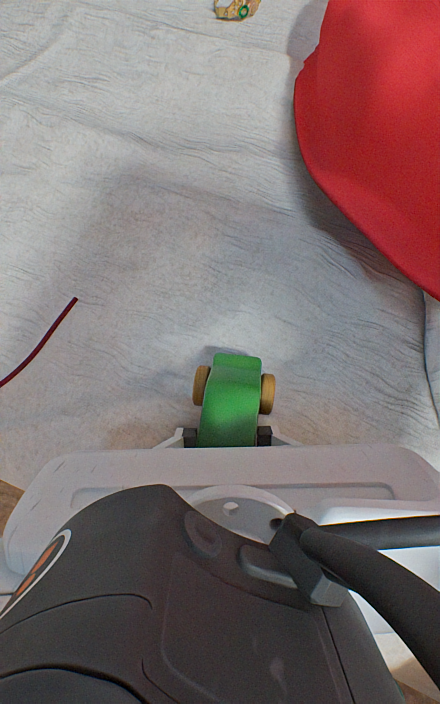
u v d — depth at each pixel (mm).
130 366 298
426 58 197
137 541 70
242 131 363
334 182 274
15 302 322
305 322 300
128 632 52
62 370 301
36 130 352
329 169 286
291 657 66
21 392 296
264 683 60
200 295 313
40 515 141
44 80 398
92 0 425
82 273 326
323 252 293
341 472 164
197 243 319
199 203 317
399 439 269
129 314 312
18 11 415
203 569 75
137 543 69
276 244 301
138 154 346
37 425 288
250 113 368
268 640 67
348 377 285
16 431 288
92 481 164
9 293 325
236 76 365
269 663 63
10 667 51
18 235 342
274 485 157
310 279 299
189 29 408
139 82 388
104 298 318
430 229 223
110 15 385
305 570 80
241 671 60
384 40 219
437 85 191
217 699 54
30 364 304
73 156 350
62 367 301
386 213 242
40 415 289
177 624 59
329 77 279
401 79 205
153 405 288
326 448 186
